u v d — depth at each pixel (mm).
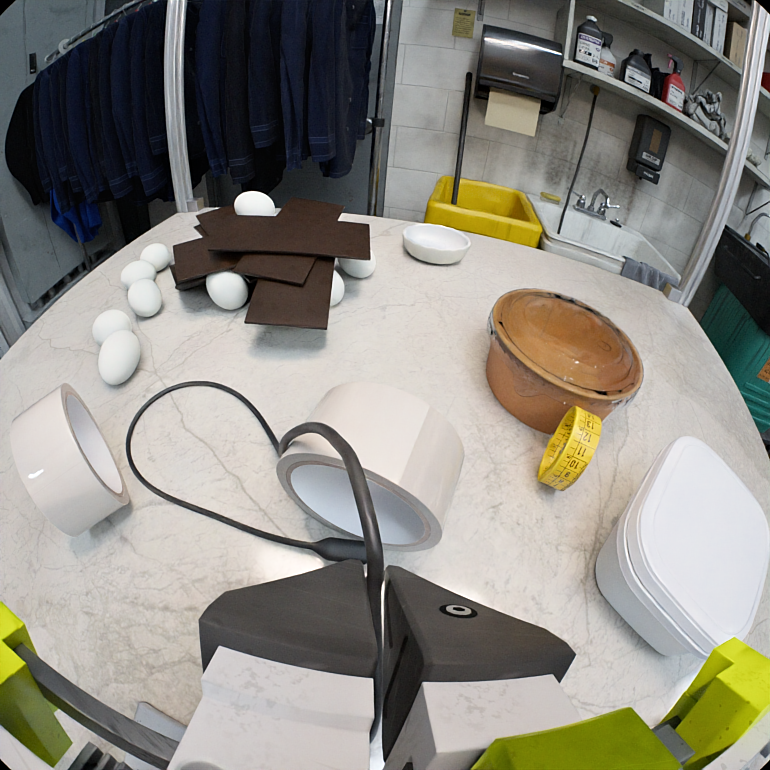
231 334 342
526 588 193
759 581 111
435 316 388
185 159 549
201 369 305
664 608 126
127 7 430
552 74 799
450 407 297
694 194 1045
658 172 1061
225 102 668
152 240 521
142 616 153
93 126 737
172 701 119
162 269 440
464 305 410
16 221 863
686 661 133
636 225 1284
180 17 302
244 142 777
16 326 1133
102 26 677
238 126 730
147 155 783
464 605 66
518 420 292
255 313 294
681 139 893
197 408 273
